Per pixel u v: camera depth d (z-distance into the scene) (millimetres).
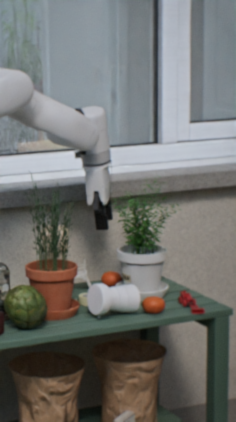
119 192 2642
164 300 2479
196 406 2890
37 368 2547
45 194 2568
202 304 2442
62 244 2518
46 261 2379
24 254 2617
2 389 2662
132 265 2472
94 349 2579
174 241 2771
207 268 2825
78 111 2436
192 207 2773
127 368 2459
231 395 2929
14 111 2182
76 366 2507
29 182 2644
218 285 2847
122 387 2487
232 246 2842
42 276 2320
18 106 2179
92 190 2479
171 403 2860
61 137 2317
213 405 2430
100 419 2657
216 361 2406
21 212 2593
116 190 2638
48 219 2368
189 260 2799
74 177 2704
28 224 2606
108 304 2311
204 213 2790
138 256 2453
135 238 2517
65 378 2381
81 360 2490
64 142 2391
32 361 2545
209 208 2793
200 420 2903
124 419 2405
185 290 2571
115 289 2346
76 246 2667
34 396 2400
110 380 2496
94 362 2747
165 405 2854
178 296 2509
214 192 2790
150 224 2507
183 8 2773
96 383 2761
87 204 2657
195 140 2874
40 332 2255
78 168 2722
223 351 2408
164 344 2817
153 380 2498
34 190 2555
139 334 2783
